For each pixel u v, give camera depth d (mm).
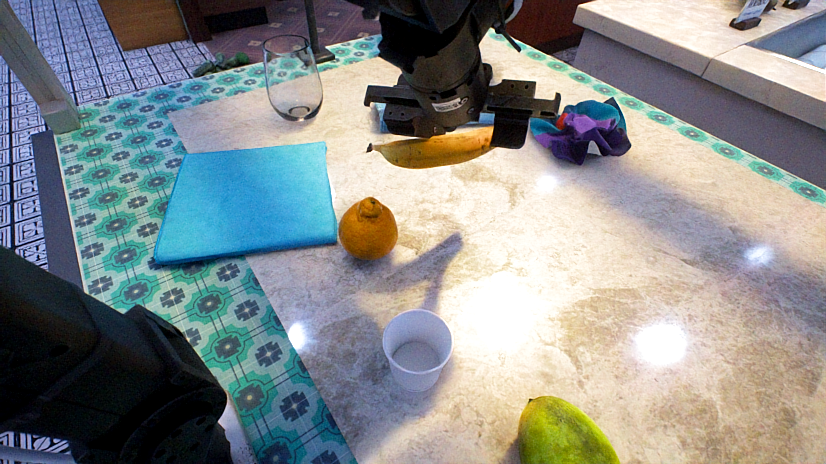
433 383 367
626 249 498
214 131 640
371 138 642
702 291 458
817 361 403
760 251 504
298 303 428
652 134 679
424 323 372
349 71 797
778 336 421
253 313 421
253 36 2880
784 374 393
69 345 157
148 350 207
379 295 439
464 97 288
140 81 2380
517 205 546
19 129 2009
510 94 330
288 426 347
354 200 541
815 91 651
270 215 496
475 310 430
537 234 510
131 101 697
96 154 593
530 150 635
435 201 546
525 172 596
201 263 463
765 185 595
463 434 345
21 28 561
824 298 457
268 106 697
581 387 377
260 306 427
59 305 161
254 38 2857
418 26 234
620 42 856
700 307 443
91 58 2559
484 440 342
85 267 454
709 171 614
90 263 458
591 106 635
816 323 434
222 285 444
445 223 518
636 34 823
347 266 464
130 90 2306
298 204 510
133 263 460
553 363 392
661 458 338
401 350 389
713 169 618
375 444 337
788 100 666
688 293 455
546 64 857
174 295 433
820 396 379
